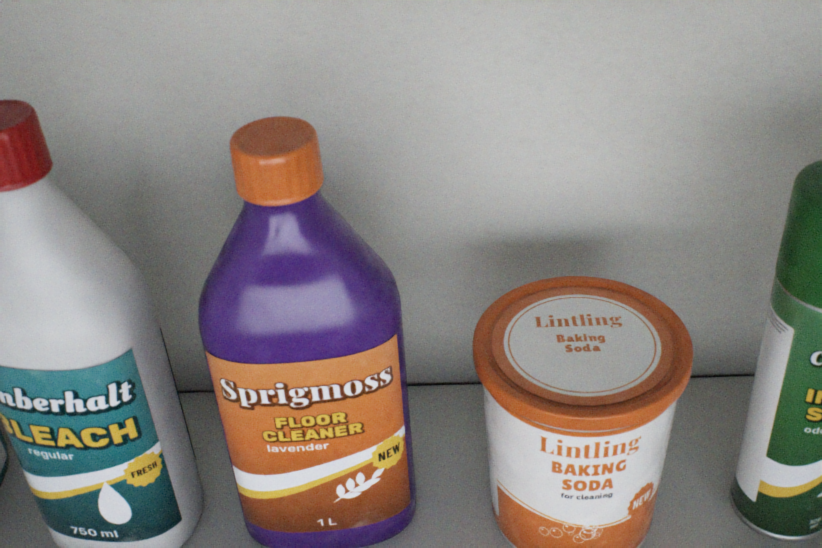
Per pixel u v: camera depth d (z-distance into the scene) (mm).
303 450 513
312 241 452
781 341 490
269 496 536
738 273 618
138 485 529
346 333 472
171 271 623
